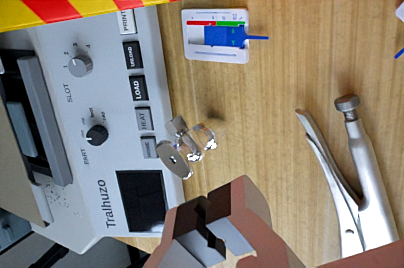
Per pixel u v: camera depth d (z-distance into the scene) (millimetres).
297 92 272
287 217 325
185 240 110
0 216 460
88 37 309
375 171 248
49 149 353
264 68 280
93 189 377
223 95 312
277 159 306
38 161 387
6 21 131
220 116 323
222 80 307
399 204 261
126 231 393
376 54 232
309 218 312
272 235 85
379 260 57
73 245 444
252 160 322
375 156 249
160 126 333
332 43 244
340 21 236
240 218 97
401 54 219
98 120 342
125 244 1845
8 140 360
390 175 257
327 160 265
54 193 418
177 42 318
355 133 244
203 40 300
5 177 402
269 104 290
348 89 250
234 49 283
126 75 318
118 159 356
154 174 355
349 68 244
